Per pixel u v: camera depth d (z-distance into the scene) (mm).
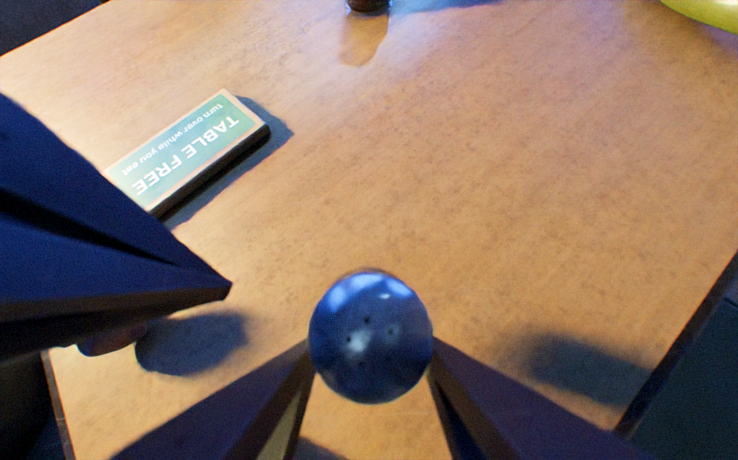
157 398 161
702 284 150
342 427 143
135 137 265
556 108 214
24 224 68
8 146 52
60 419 164
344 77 263
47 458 237
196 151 229
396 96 243
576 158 193
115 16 382
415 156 212
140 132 267
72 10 727
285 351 83
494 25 268
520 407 53
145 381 166
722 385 322
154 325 181
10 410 230
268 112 256
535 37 253
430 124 224
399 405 144
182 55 317
